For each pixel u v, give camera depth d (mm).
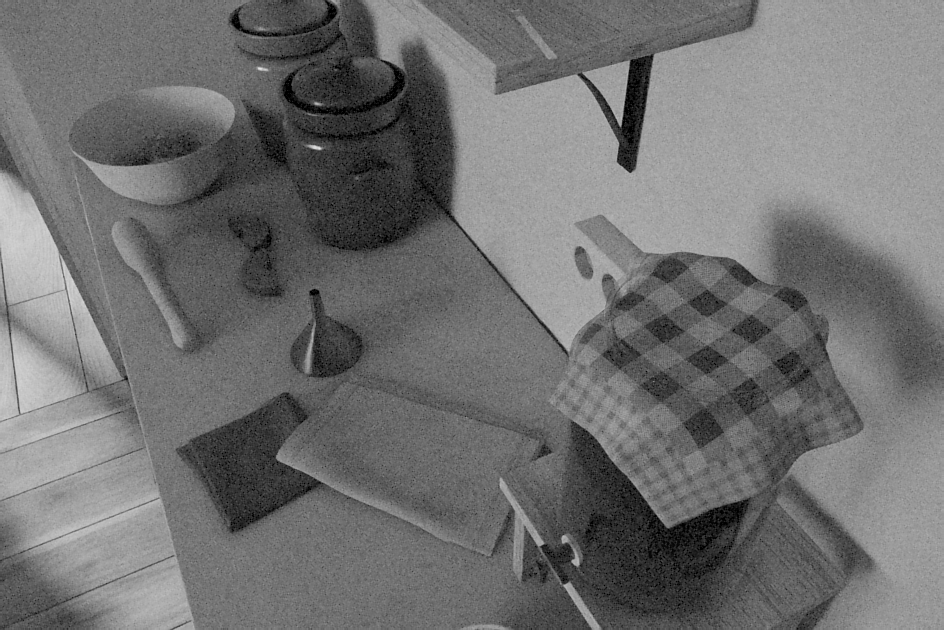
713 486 479
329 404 996
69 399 2177
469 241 1258
